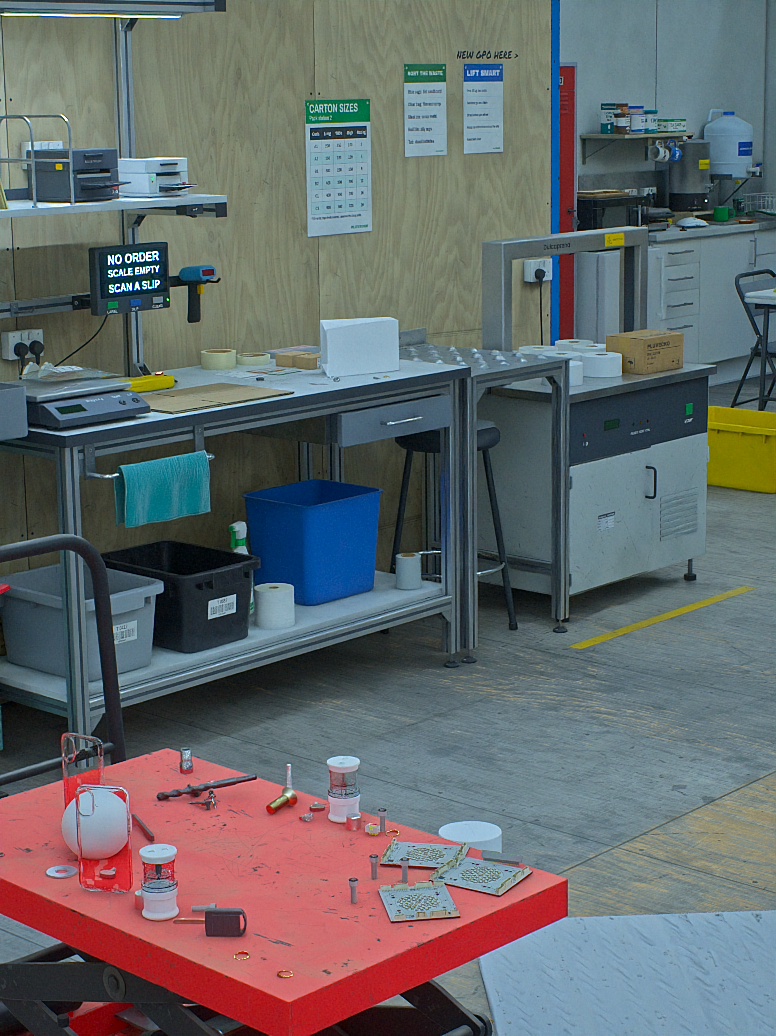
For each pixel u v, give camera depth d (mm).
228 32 6117
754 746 5376
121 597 5181
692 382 6965
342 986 2538
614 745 5402
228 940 2653
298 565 5902
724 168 11891
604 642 6393
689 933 4178
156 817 3104
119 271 5485
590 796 5020
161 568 5784
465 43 6914
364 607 5900
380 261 6740
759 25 12365
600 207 10574
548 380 6346
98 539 5994
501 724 5593
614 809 4928
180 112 6018
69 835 2916
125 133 5719
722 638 6419
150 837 2999
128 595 5198
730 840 4715
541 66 7230
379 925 2694
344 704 5794
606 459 6632
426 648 6356
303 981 2528
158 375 5627
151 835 2997
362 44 6547
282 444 6510
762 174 12597
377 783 5136
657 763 5254
